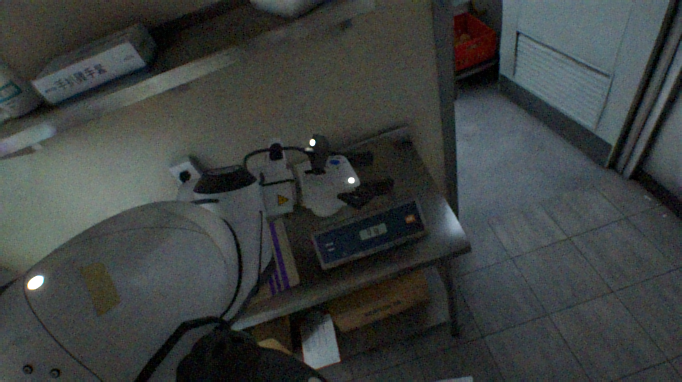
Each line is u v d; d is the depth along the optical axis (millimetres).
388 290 1338
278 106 1078
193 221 245
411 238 966
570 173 1905
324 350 1418
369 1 690
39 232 1220
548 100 2048
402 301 1378
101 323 147
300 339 1477
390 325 1416
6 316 143
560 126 2050
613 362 1299
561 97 1965
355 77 1064
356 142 1241
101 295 152
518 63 2182
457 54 2381
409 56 1052
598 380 1277
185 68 705
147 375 141
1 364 139
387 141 1118
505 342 1452
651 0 1276
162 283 177
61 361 140
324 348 1423
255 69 981
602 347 1342
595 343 1357
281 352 166
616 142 1718
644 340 1316
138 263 176
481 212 1901
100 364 145
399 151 1232
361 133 1217
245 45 700
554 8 1723
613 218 1670
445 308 1400
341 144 1233
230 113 1059
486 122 2349
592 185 1819
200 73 719
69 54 774
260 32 700
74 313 145
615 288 1466
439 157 1380
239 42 695
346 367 1562
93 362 144
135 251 182
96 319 147
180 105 1007
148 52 765
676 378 1208
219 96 1014
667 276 1437
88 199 1167
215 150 1140
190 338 175
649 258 1505
